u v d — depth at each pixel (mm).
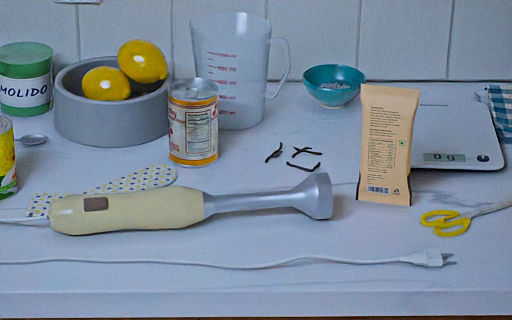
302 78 2101
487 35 2174
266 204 1774
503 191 1877
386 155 1788
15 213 1801
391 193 1822
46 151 1962
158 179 1876
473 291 1655
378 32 2165
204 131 1900
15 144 1981
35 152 1959
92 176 1897
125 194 1748
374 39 2170
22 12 2129
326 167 1932
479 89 2181
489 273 1686
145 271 1678
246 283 1657
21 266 1683
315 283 1660
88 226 1731
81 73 2077
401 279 1671
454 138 1981
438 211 1812
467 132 1999
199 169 1920
